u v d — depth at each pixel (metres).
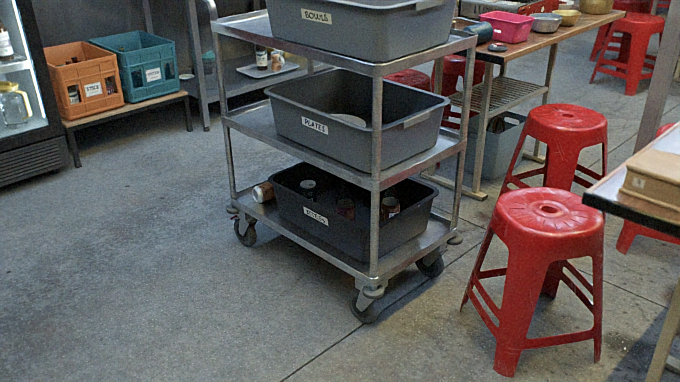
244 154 3.149
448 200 2.680
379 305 2.038
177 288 2.138
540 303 2.036
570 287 1.942
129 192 2.790
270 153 3.155
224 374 1.768
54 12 3.241
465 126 1.859
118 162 3.083
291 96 2.018
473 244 2.362
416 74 2.840
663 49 2.306
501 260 2.263
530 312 1.658
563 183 2.278
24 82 2.892
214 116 3.648
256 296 2.091
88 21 3.387
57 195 2.774
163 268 2.248
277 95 1.885
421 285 2.133
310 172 2.236
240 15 2.020
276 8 1.744
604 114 3.586
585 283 1.844
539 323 1.946
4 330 1.953
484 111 2.490
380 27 1.498
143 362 1.816
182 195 2.756
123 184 2.863
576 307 2.015
